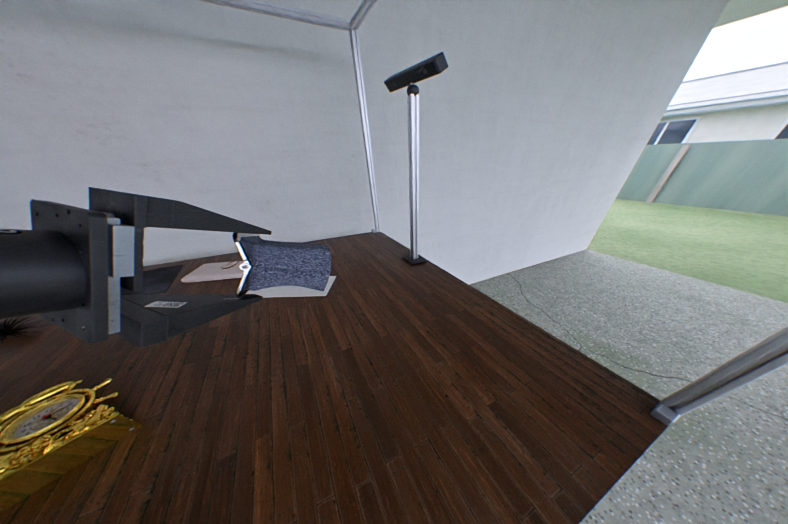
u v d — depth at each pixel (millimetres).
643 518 719
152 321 157
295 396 335
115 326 142
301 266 213
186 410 319
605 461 257
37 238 118
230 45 697
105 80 635
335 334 453
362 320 490
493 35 1001
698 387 264
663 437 922
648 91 1655
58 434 270
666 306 1712
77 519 223
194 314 182
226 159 841
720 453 870
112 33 599
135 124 701
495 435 283
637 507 741
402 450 270
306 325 479
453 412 309
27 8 534
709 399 259
